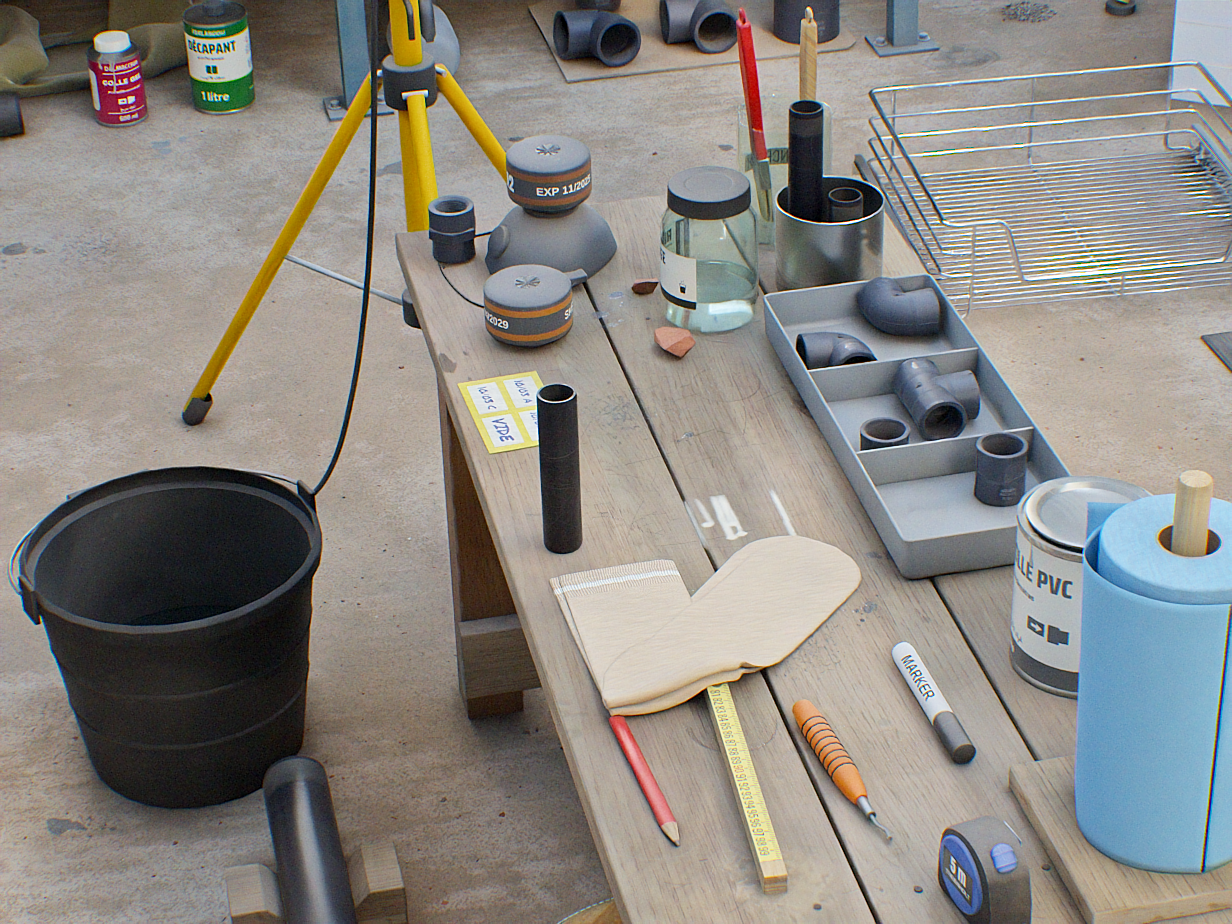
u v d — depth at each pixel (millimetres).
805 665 2002
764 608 2058
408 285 2572
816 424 2299
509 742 2778
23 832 2675
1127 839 1761
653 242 2598
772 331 2399
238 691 2622
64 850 2650
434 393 3395
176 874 2614
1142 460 3214
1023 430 2212
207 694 2604
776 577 2095
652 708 1949
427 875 2603
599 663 2003
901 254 2562
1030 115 3842
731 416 2314
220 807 2701
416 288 2530
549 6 4469
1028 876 1721
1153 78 4163
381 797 2707
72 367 3477
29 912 2573
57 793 2727
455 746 2775
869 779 1885
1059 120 3849
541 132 4055
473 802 2696
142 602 2825
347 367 3458
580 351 2418
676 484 2235
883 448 2192
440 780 2728
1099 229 3732
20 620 2991
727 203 2378
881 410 2310
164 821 2684
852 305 2441
